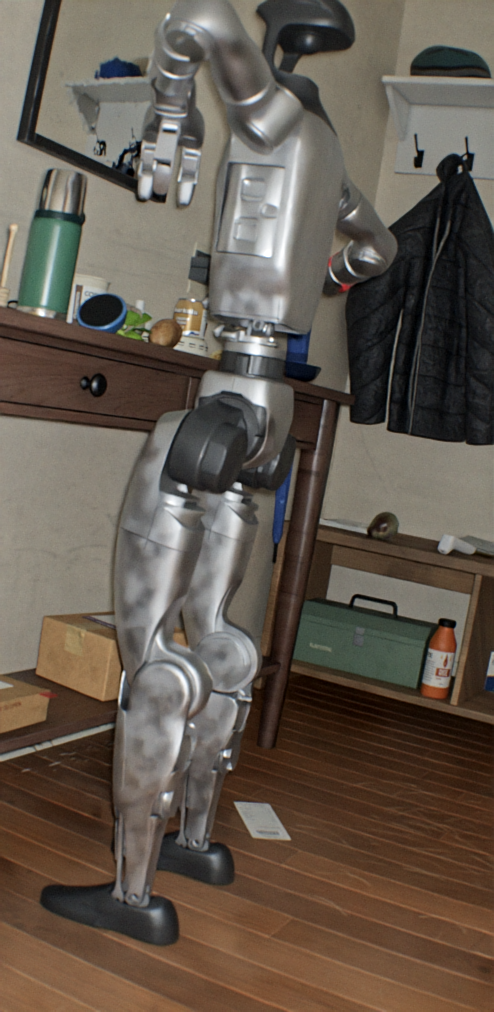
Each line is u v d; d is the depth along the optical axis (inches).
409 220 115.97
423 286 117.62
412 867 69.64
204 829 62.87
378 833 75.34
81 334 56.36
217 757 62.09
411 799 84.02
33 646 81.19
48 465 79.08
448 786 88.76
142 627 53.15
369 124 119.62
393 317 117.72
